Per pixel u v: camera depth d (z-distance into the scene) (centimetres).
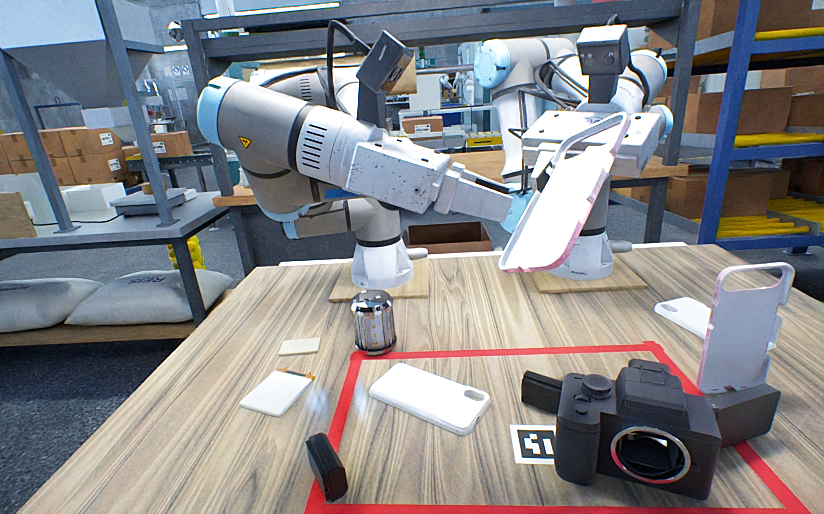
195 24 152.9
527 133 46.8
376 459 45.1
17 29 160.0
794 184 233.8
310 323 73.4
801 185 229.5
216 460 46.6
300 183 44.2
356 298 62.8
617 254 91.3
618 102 44.8
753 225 185.8
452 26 153.7
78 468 47.0
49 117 1093.3
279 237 188.4
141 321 215.6
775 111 184.0
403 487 41.7
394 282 82.1
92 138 409.0
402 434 48.1
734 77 153.8
